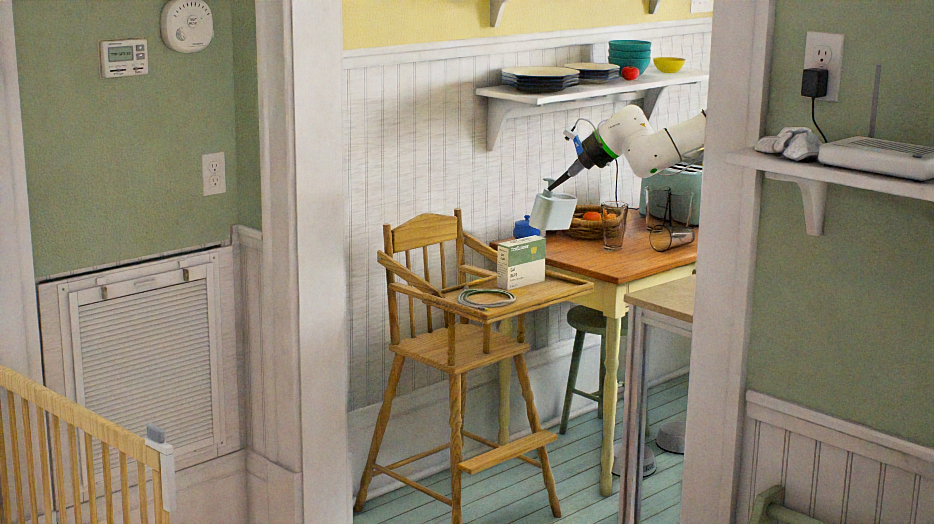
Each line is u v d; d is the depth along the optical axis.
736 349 2.388
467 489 4.159
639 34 4.594
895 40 2.077
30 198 3.105
